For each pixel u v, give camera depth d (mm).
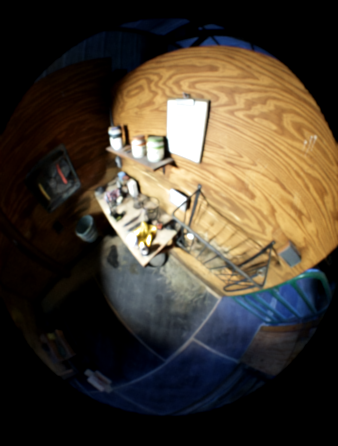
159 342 835
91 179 1074
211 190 526
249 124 214
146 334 903
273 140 176
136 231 866
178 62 161
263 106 126
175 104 339
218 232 648
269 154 218
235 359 447
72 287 1114
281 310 696
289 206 227
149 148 504
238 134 271
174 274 1453
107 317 976
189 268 1409
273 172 239
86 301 1046
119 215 928
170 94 323
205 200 595
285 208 247
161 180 795
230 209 494
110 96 538
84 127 646
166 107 390
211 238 732
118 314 1039
